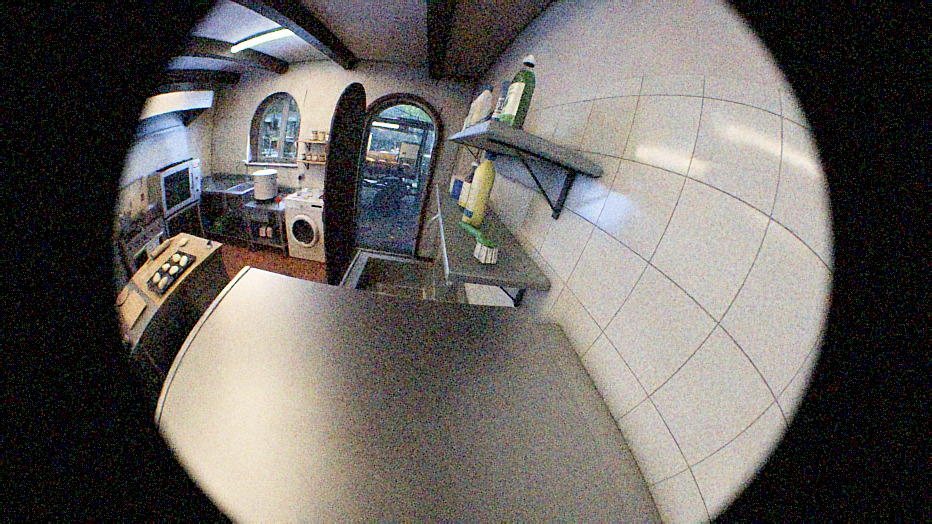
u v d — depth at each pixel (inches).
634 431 7.84
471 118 32.03
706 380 5.12
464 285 51.06
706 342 5.91
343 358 9.12
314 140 80.44
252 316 8.26
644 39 7.99
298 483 2.89
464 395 9.46
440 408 8.50
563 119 20.67
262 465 2.54
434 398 8.90
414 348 11.28
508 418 8.71
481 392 9.84
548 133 23.72
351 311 12.07
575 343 15.49
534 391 10.47
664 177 9.58
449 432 7.49
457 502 4.53
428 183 107.97
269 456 3.12
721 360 4.71
